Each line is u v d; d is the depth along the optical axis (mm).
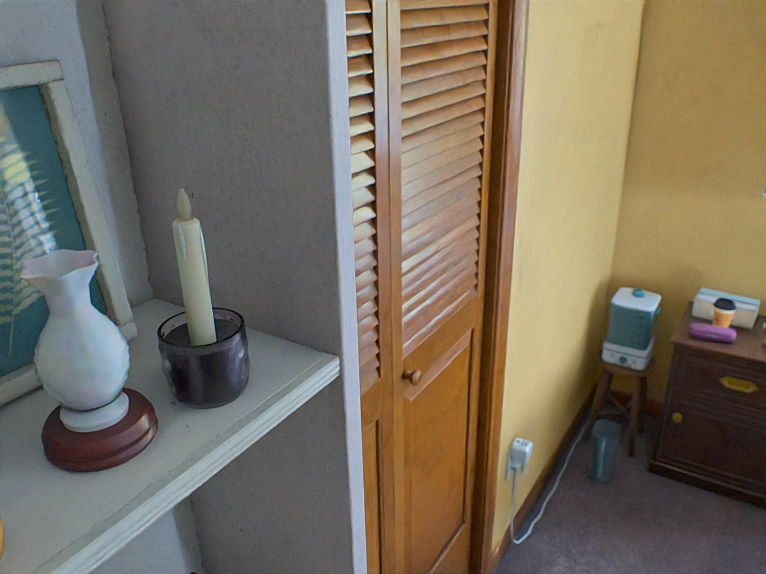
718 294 2573
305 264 596
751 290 2593
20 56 558
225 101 575
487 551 2104
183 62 585
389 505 1483
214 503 837
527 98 1604
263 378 583
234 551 855
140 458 487
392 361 1346
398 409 1417
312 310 613
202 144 610
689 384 2450
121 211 681
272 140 563
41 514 435
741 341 2380
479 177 1544
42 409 546
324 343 620
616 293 2647
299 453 703
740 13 2273
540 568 2247
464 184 1491
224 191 617
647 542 2336
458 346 1648
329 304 598
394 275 1276
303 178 560
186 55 580
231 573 882
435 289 1459
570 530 2401
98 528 423
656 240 2724
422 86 1234
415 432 1525
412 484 1575
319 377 592
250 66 546
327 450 676
